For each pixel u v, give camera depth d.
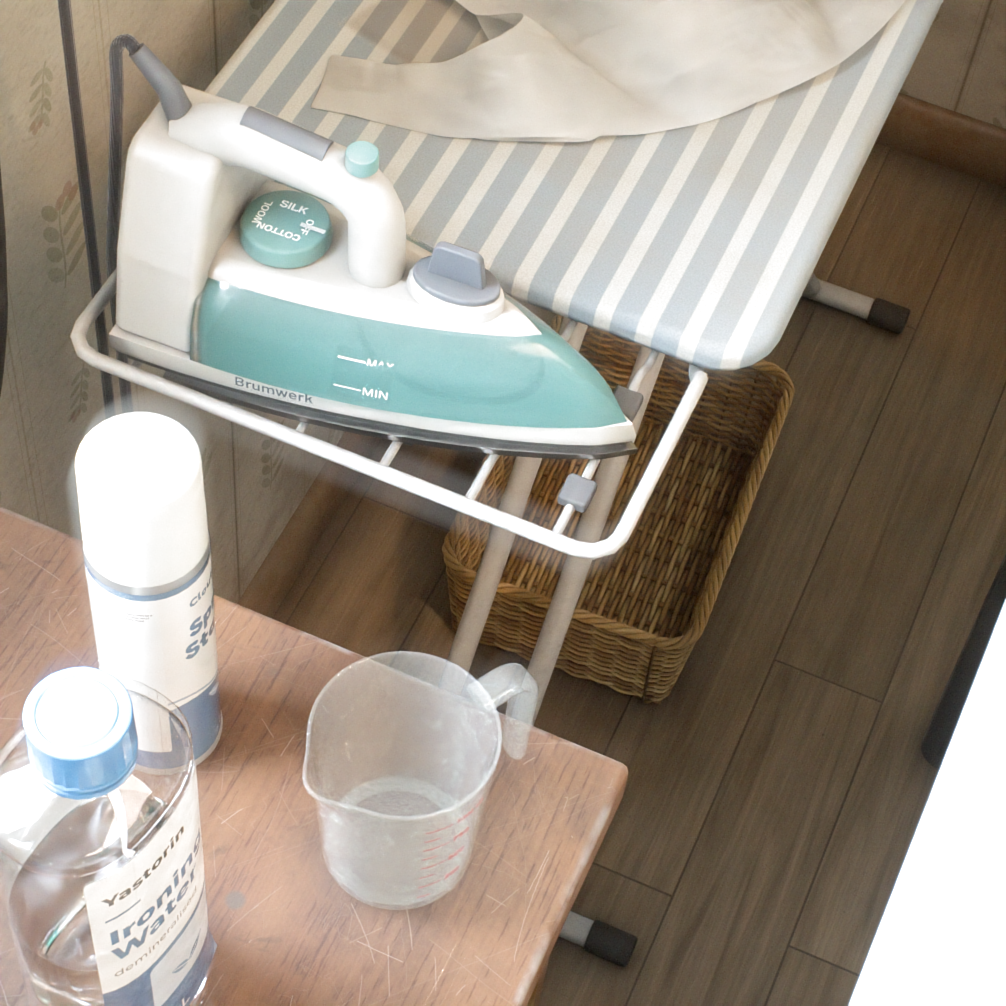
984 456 2.224
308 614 2.049
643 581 2.094
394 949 0.926
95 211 1.357
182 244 1.057
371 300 1.066
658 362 1.752
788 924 1.892
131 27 1.307
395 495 2.140
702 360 1.150
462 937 0.932
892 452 2.218
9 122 1.205
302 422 1.116
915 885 0.935
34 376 1.363
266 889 0.939
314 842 0.954
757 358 1.154
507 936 0.933
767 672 2.047
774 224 1.201
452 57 1.264
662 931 1.879
